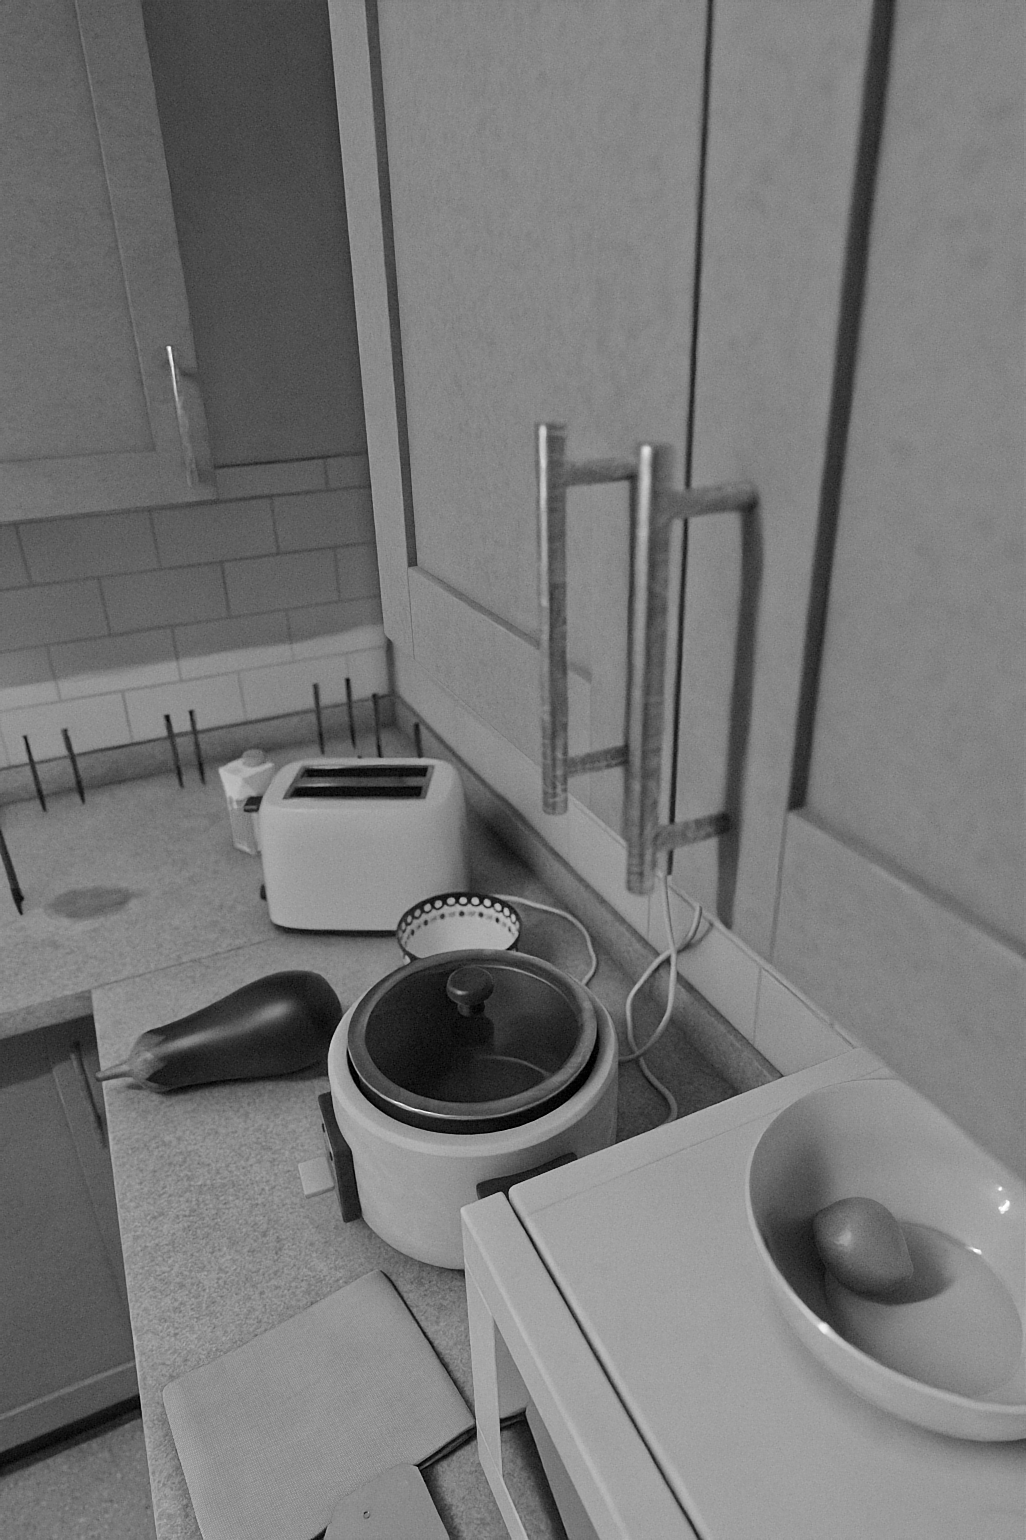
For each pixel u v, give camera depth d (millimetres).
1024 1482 441
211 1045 1020
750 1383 484
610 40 353
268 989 1028
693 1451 457
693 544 371
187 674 1733
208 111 1436
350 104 602
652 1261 547
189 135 1437
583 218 407
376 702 1712
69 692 1660
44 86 1103
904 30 253
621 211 368
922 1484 441
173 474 1307
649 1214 575
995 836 280
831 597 320
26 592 1573
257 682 1792
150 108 1145
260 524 1687
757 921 384
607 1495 443
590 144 392
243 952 1272
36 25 1080
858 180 269
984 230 244
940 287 259
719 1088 1030
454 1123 772
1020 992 274
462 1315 809
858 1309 512
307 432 1668
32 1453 1585
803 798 354
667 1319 516
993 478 256
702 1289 530
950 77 244
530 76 422
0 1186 1324
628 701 441
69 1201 1380
